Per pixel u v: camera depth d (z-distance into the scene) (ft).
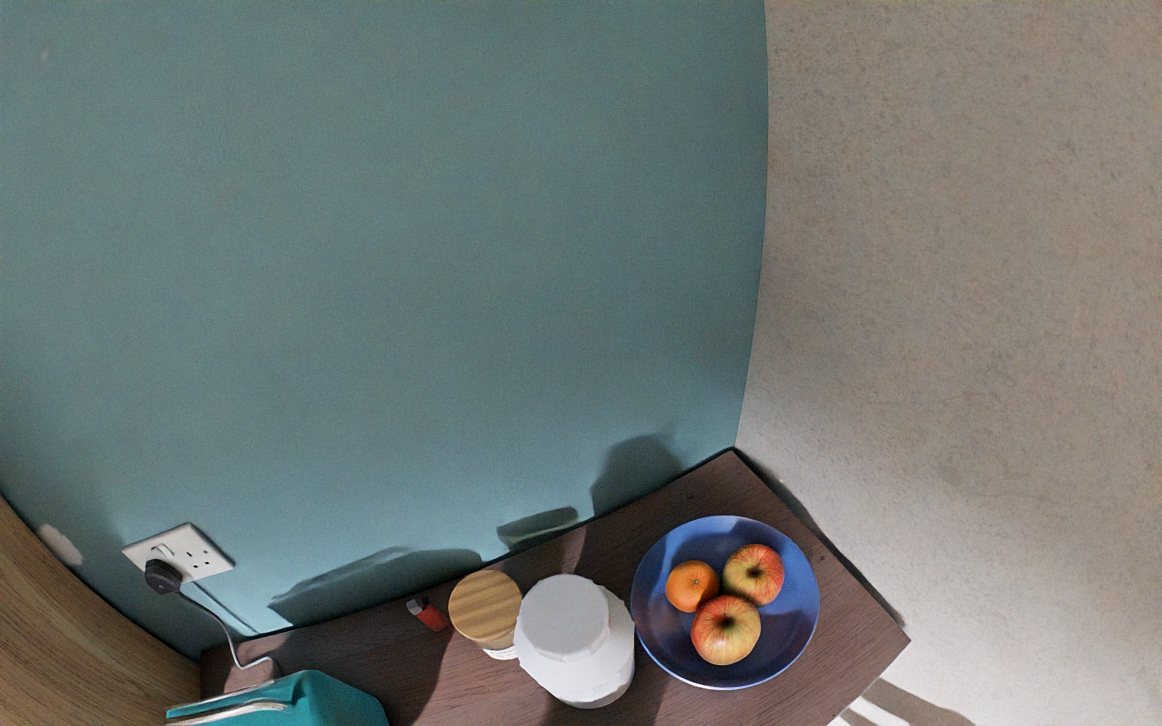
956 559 0.954
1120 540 0.352
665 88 1.017
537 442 1.500
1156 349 0.269
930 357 0.961
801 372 1.527
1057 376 0.572
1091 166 0.338
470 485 1.468
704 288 1.469
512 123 0.916
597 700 1.060
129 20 0.307
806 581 1.345
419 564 1.580
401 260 0.976
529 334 1.255
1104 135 0.271
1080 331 0.487
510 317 1.198
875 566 1.350
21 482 0.491
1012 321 0.677
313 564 1.332
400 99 0.775
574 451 1.610
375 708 1.060
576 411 1.503
